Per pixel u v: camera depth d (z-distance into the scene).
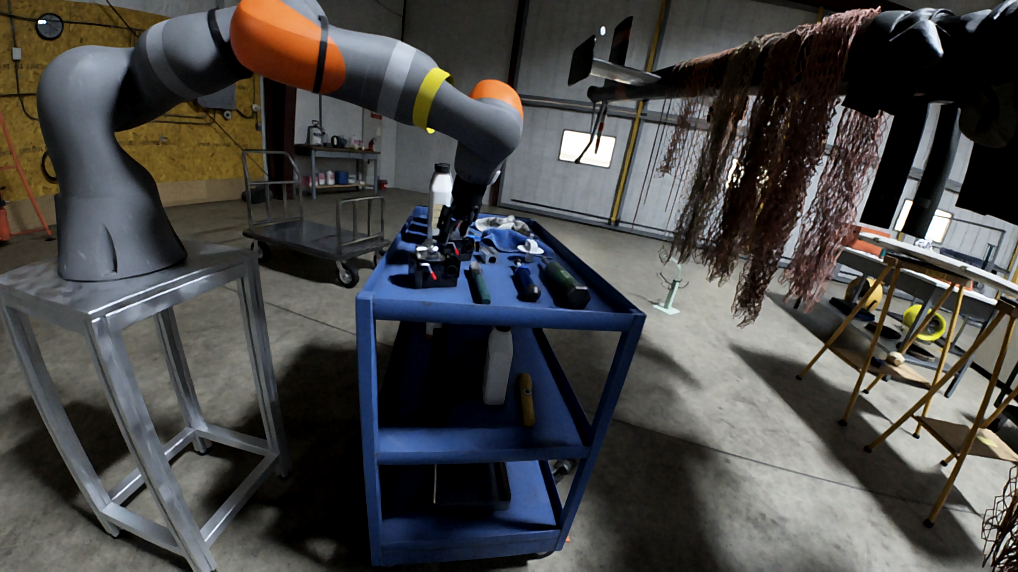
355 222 2.495
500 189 7.820
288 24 0.429
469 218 0.805
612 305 0.719
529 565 0.938
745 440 1.575
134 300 0.515
